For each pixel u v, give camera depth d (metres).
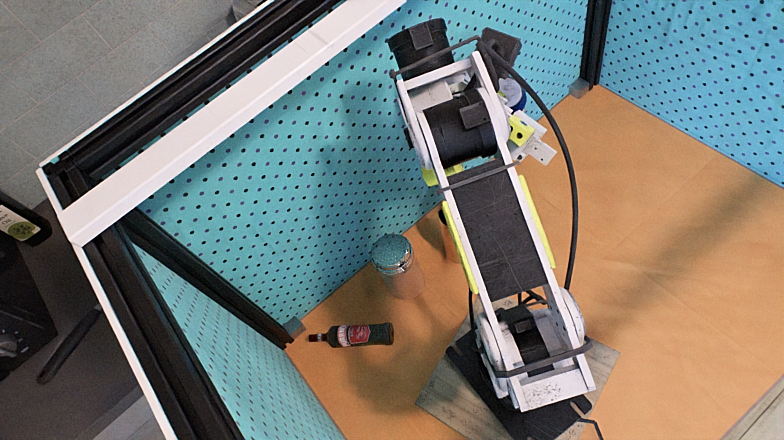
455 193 0.458
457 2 0.754
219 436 0.354
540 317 0.512
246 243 0.795
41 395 1.058
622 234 0.954
